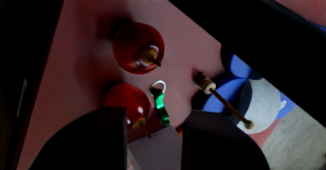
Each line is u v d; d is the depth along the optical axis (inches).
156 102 18.95
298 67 5.72
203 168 4.19
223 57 19.80
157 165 19.16
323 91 5.42
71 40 13.61
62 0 12.45
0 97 30.46
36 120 15.19
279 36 5.97
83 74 15.02
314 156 127.15
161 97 18.42
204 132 5.23
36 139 15.90
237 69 20.17
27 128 15.26
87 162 4.26
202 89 19.44
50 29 13.25
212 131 5.31
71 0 12.55
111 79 16.14
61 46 13.53
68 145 4.60
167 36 16.40
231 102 22.24
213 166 4.24
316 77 5.50
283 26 5.91
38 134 15.78
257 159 4.45
